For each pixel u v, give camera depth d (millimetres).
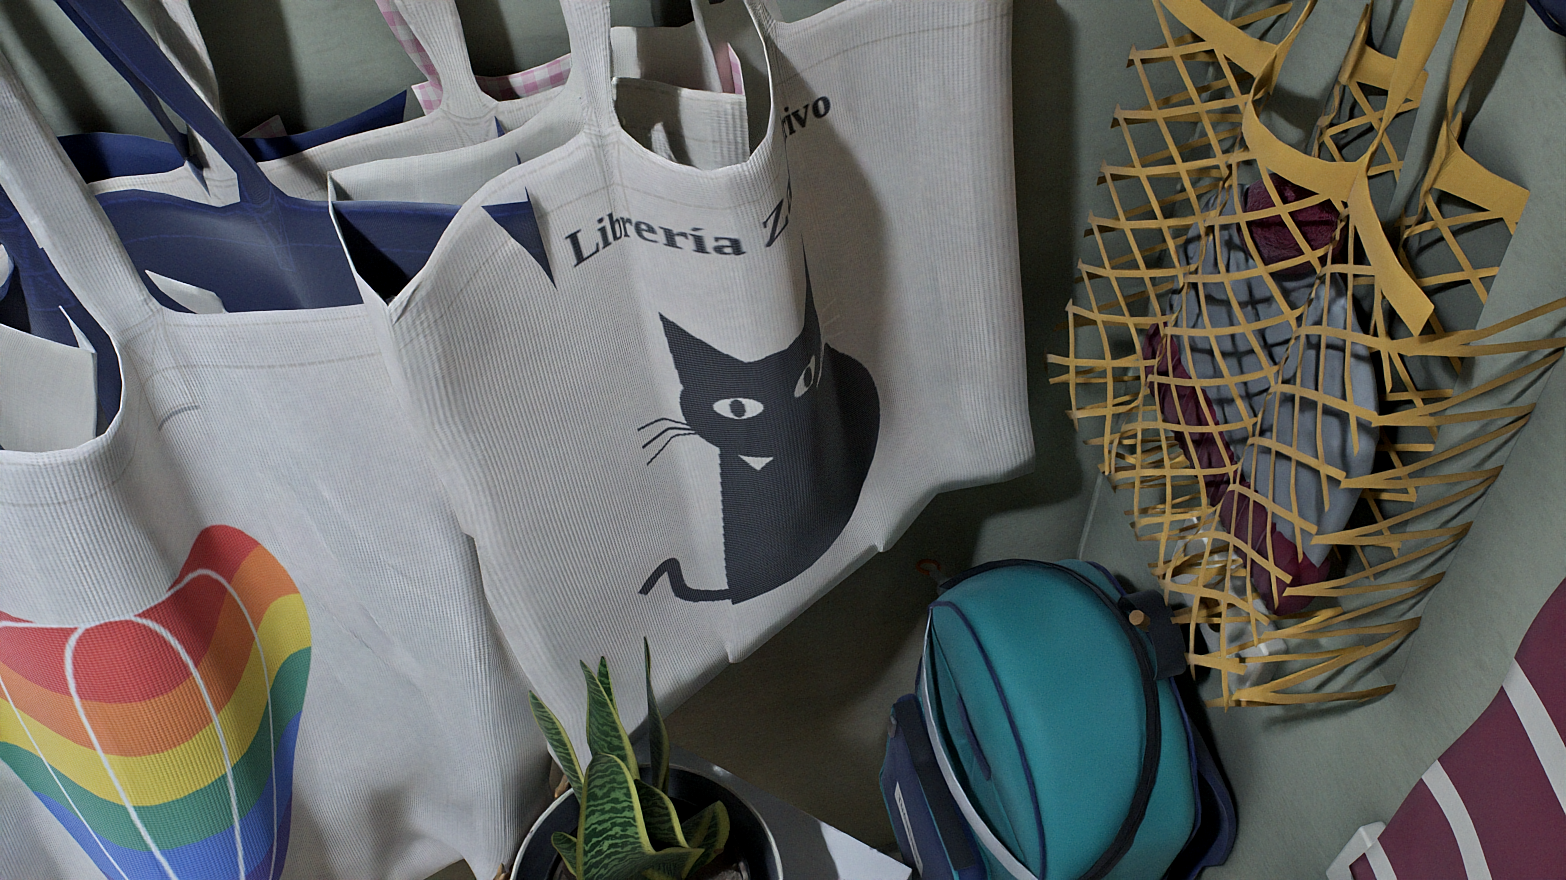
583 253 661
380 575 709
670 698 913
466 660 766
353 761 800
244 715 707
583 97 638
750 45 696
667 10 683
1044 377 1004
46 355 604
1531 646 550
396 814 885
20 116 522
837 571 938
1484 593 683
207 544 656
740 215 635
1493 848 603
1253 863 1021
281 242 637
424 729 812
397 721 800
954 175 748
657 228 655
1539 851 570
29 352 605
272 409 633
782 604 920
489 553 741
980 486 1093
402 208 623
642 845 771
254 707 715
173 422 618
